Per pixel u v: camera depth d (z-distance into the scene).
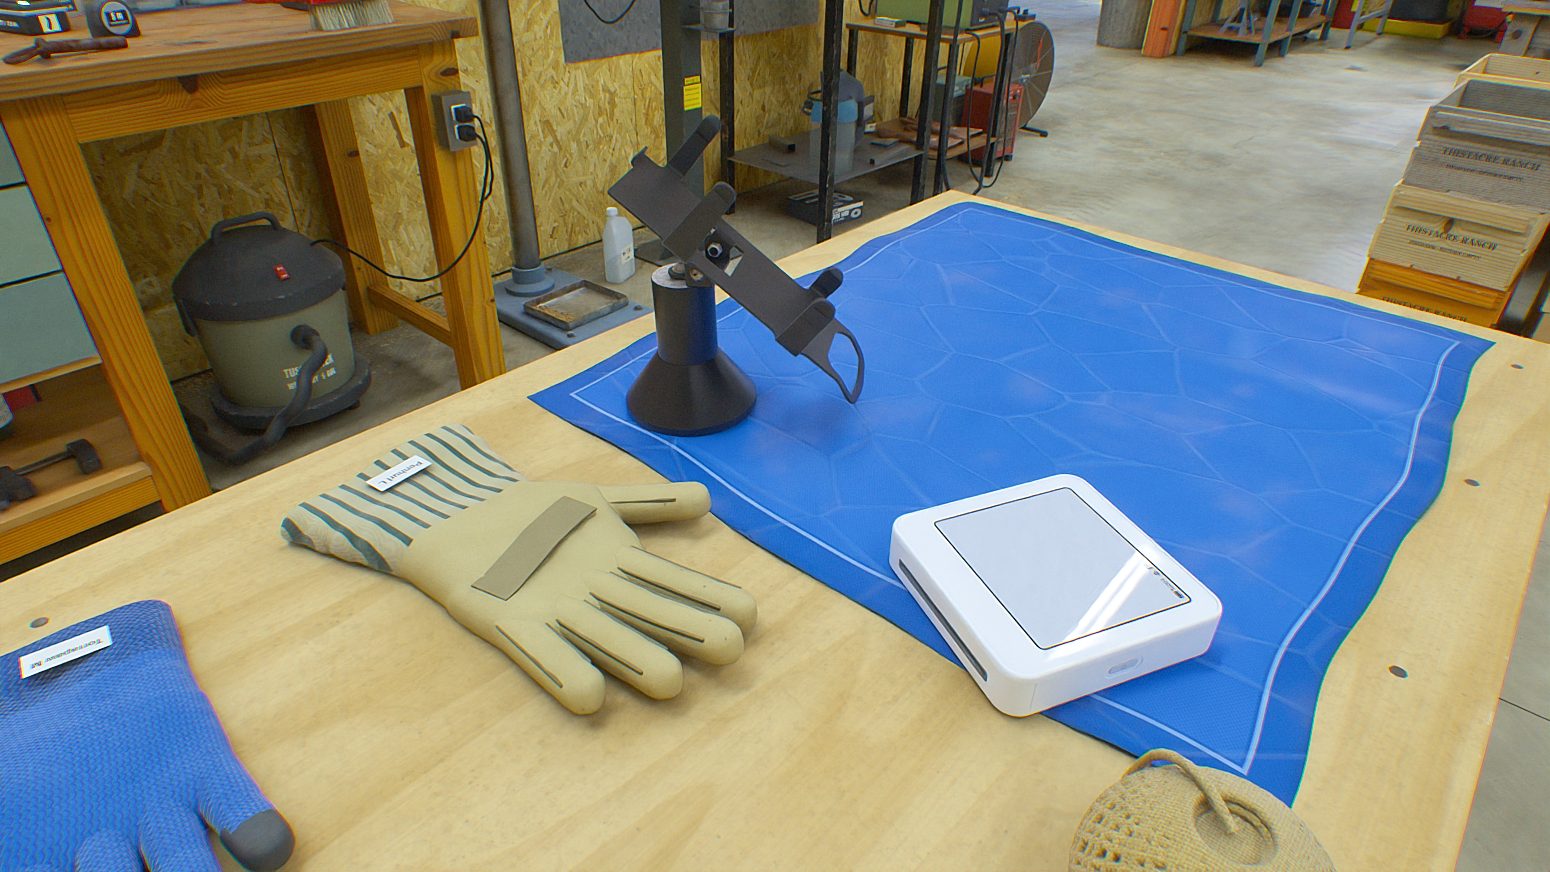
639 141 3.231
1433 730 0.401
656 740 0.392
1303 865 0.269
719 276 0.539
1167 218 3.593
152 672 0.394
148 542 0.497
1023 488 0.499
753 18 3.419
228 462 2.008
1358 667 0.433
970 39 3.464
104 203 2.098
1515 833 1.313
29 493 1.656
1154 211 3.663
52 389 1.999
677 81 2.839
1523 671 1.582
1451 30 7.998
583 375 0.662
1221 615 0.461
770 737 0.394
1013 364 0.688
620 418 0.612
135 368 1.672
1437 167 2.088
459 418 0.612
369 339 2.597
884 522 0.520
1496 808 1.348
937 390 0.646
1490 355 0.715
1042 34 4.394
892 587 0.473
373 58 1.788
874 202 3.699
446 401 0.630
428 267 2.790
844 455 0.579
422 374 2.427
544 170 2.976
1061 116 5.013
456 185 2.025
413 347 2.559
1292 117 5.101
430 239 2.760
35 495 1.665
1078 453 0.577
